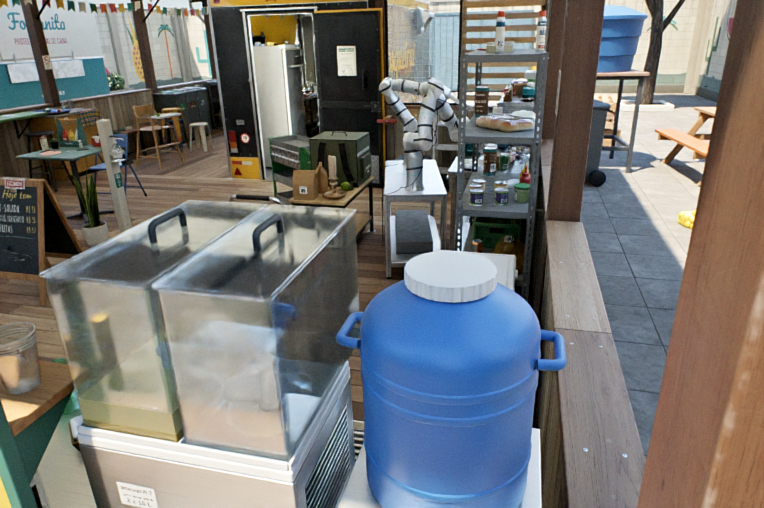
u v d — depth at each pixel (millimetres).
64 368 999
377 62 6267
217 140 10360
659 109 12506
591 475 1044
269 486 855
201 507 914
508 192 3268
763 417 322
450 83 17444
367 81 6396
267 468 844
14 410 888
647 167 7554
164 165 8395
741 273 323
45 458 1318
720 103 378
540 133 2727
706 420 362
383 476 850
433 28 16971
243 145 7285
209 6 6707
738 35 354
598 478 1036
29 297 4136
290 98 7549
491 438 773
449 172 3893
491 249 3488
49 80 7660
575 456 1091
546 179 3133
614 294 3956
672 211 5717
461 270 807
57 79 10252
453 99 4497
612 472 1050
